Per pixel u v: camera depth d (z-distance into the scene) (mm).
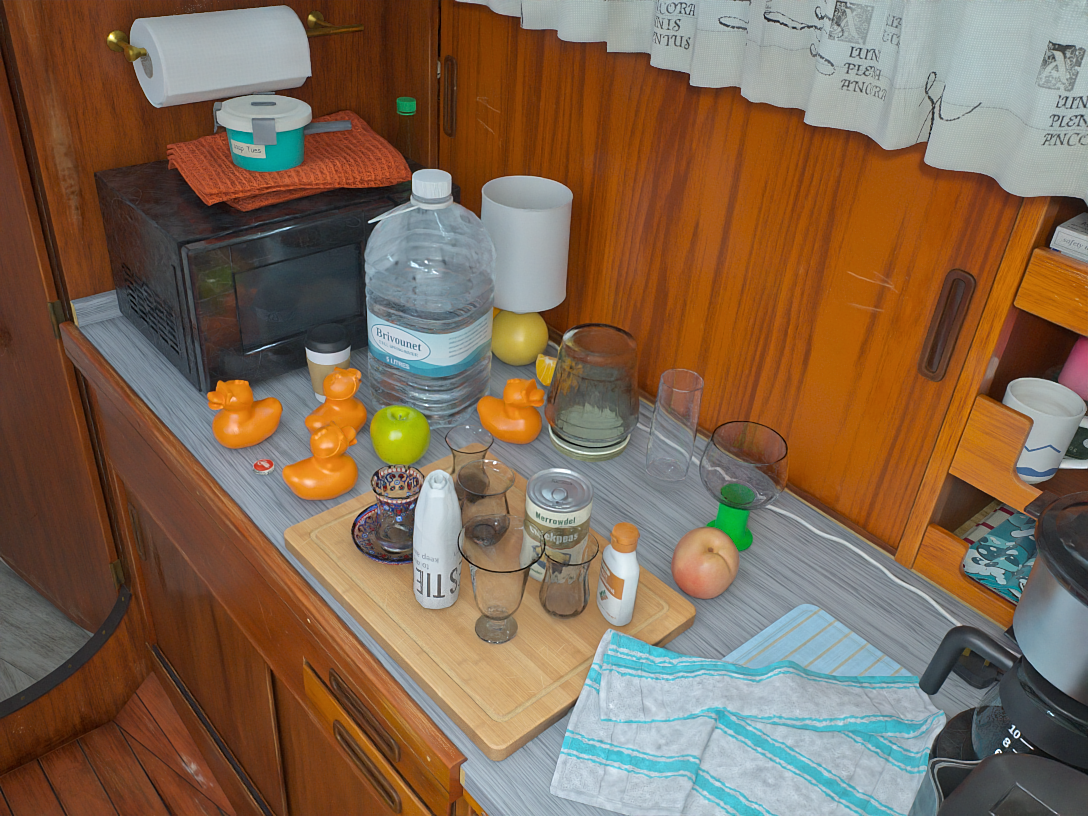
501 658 1021
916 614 1150
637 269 1415
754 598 1153
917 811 655
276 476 1278
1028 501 1062
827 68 793
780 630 1107
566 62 1410
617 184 1390
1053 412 1114
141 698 2001
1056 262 957
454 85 1619
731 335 1319
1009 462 1064
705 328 1351
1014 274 992
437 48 1622
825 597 1163
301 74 1483
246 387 1295
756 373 1307
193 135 1550
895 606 1159
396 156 1476
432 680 990
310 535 1159
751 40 846
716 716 982
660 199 1336
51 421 1751
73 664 1890
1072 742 827
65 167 1444
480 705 972
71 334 1522
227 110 1350
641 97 1303
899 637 1117
